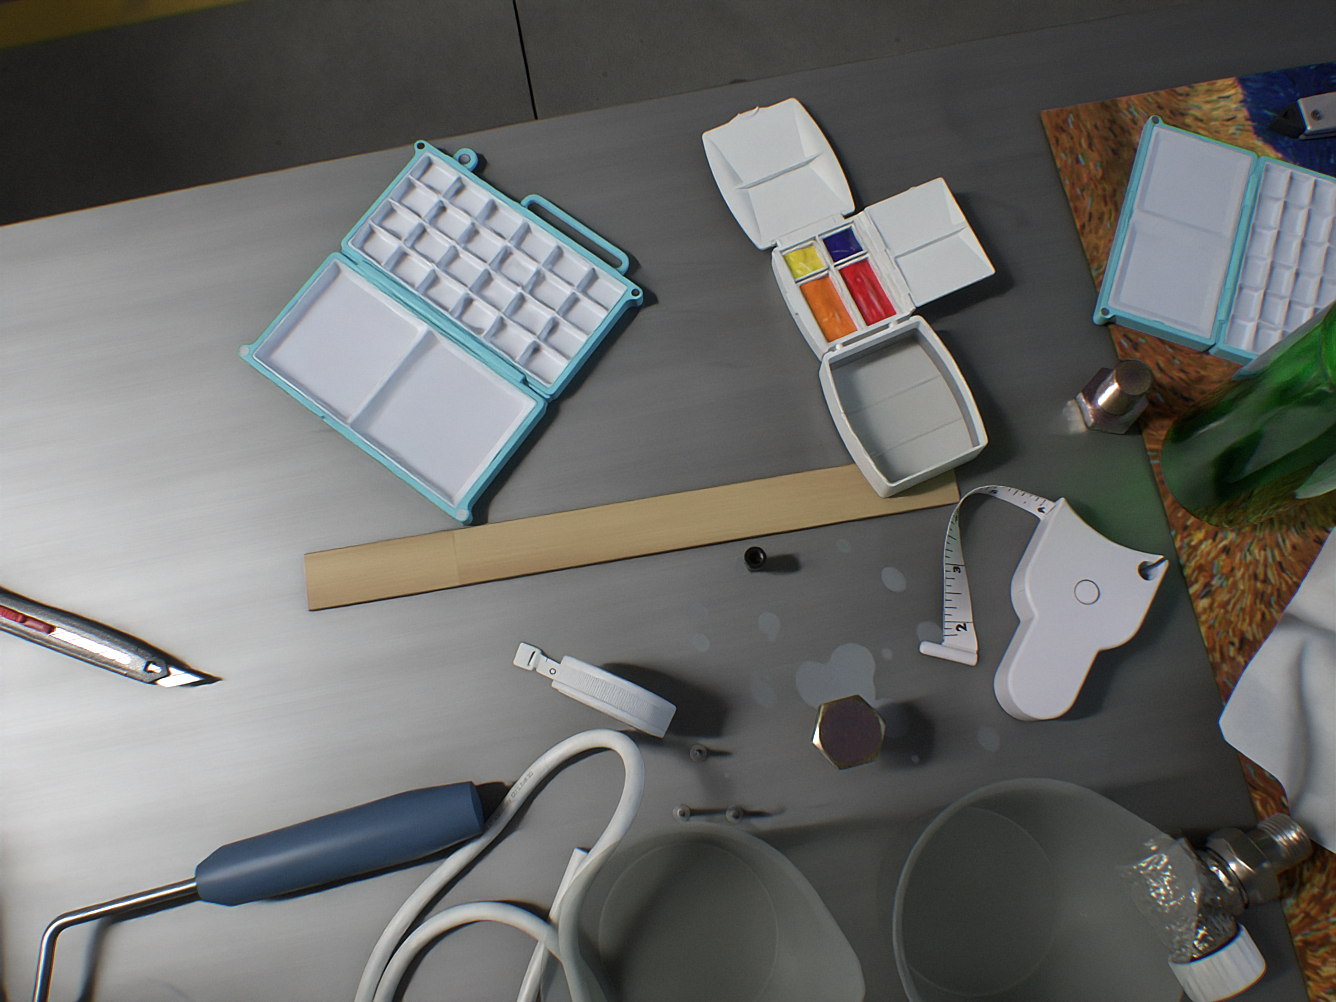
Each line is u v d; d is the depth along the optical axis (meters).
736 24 1.498
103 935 0.481
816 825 0.489
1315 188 0.550
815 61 1.483
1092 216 0.553
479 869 0.486
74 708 0.504
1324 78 0.571
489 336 0.539
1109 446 0.528
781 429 0.531
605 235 0.556
